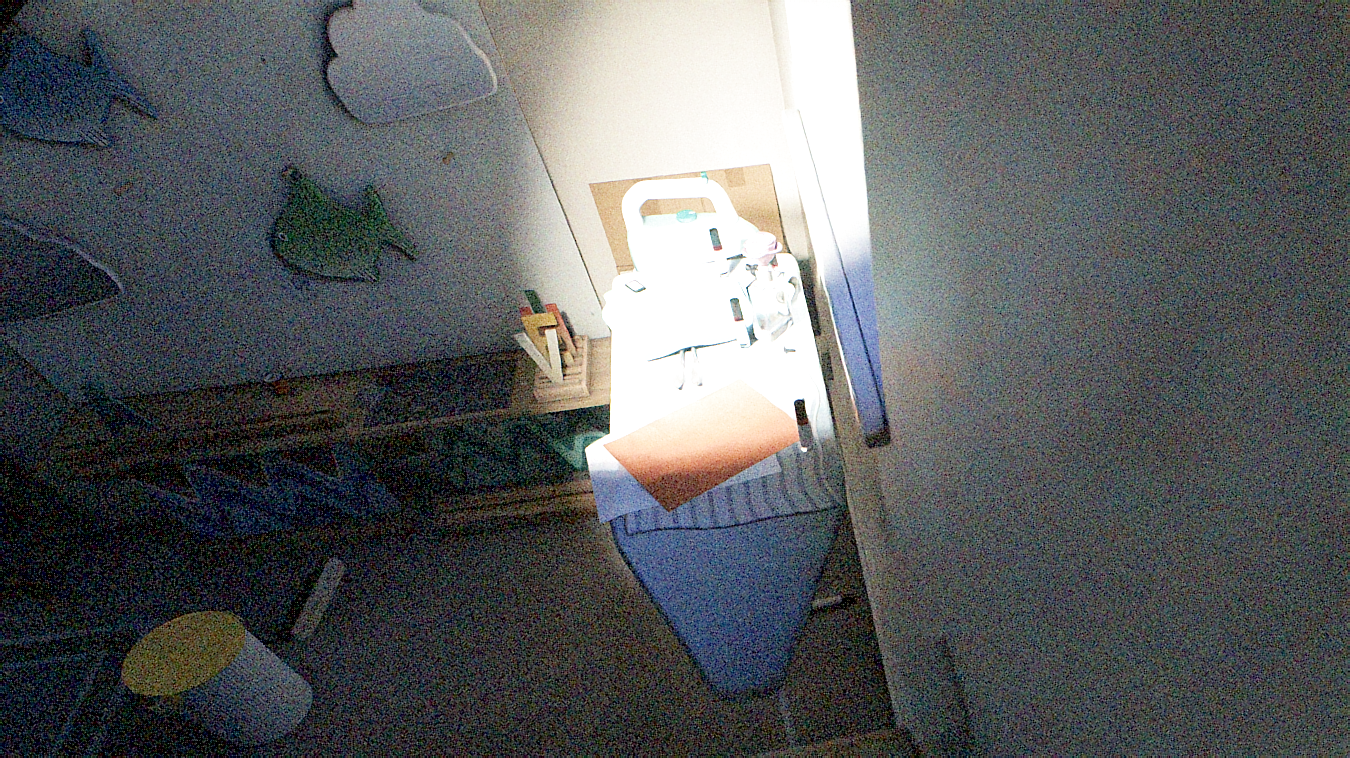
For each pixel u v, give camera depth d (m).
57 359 2.040
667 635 2.205
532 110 1.844
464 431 2.414
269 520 2.346
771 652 1.051
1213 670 0.222
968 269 0.411
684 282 1.472
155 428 1.997
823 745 0.863
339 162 1.828
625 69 1.818
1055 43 0.246
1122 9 0.200
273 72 1.684
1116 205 0.225
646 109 1.886
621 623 2.230
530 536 2.419
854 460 1.875
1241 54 0.157
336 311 2.077
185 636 1.895
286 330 2.091
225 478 2.213
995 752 0.632
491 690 2.113
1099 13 0.213
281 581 2.333
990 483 0.459
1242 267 0.170
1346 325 0.142
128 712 2.082
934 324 0.535
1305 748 0.182
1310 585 0.168
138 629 2.232
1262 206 0.159
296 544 2.371
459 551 2.389
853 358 1.025
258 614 2.265
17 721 2.071
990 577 0.514
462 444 2.438
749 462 1.250
